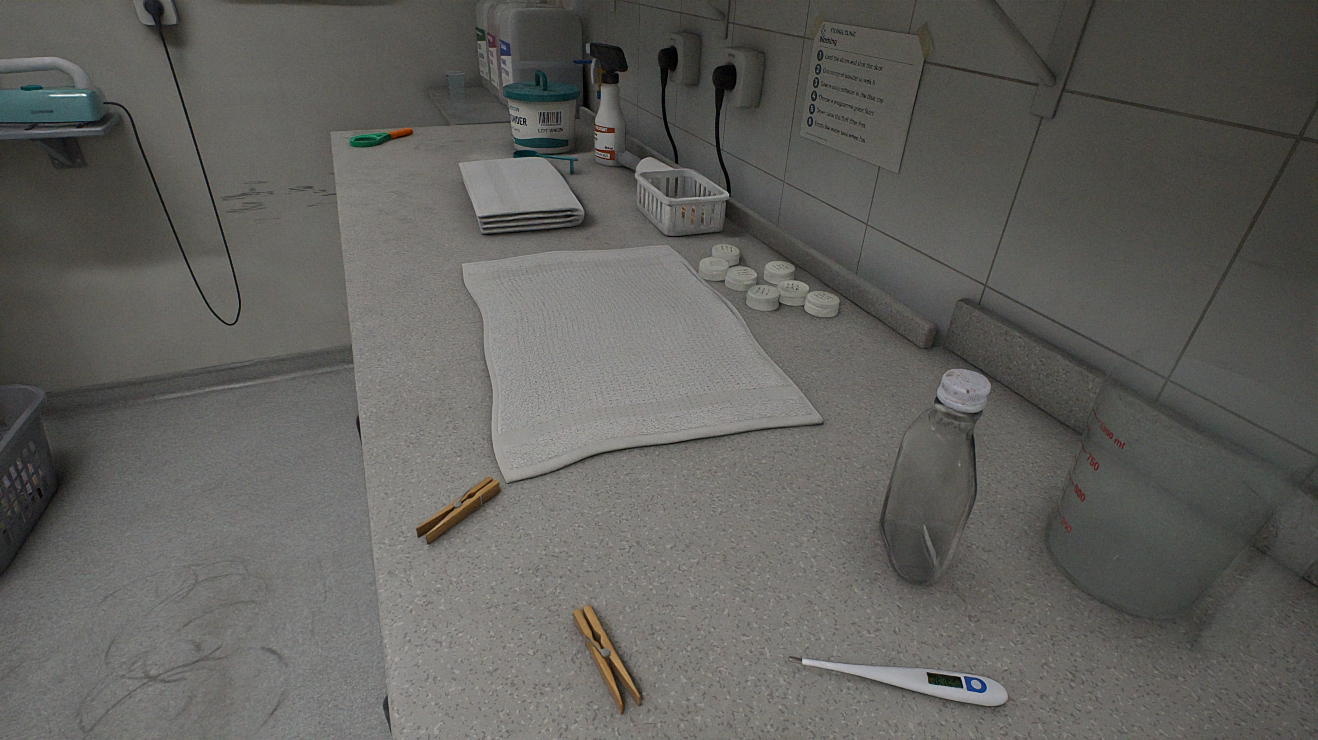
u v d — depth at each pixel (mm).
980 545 504
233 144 1898
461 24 1973
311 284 2179
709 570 473
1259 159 480
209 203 1948
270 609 1503
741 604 449
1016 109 647
